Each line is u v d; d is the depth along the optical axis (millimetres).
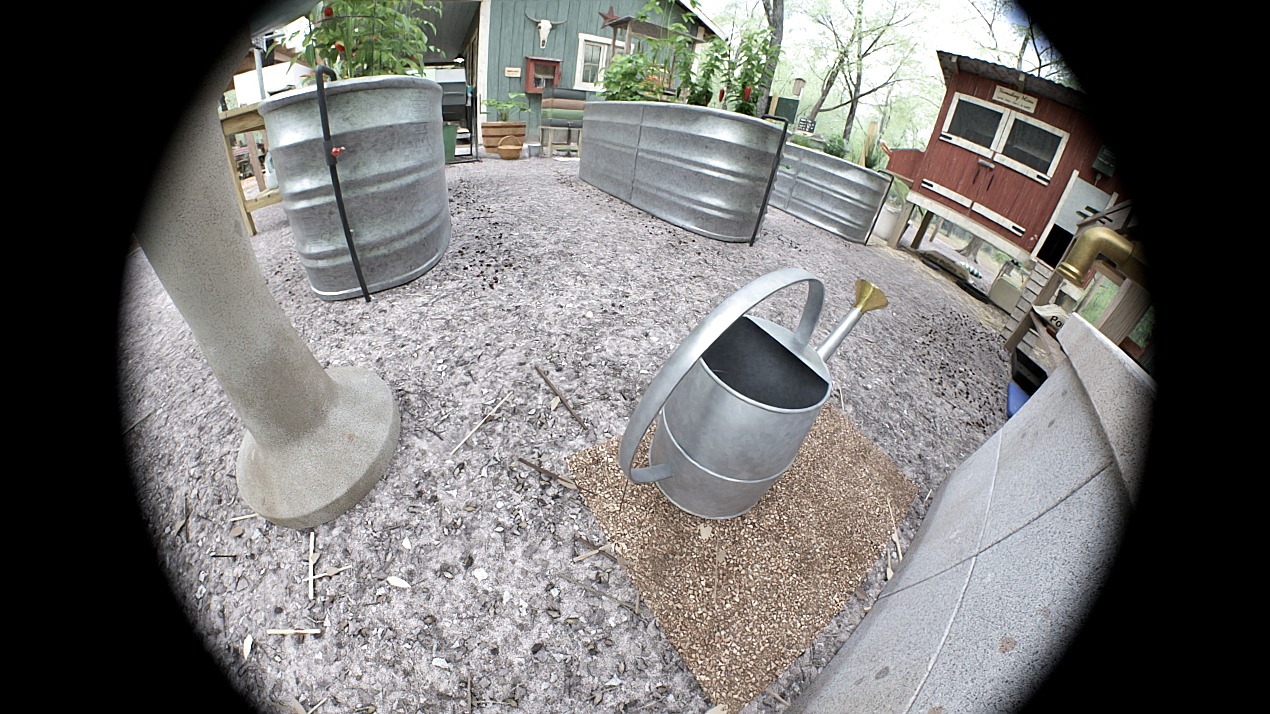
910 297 1499
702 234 1506
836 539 438
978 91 1371
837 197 2140
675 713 251
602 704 254
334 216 616
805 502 492
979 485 348
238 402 252
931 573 285
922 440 641
